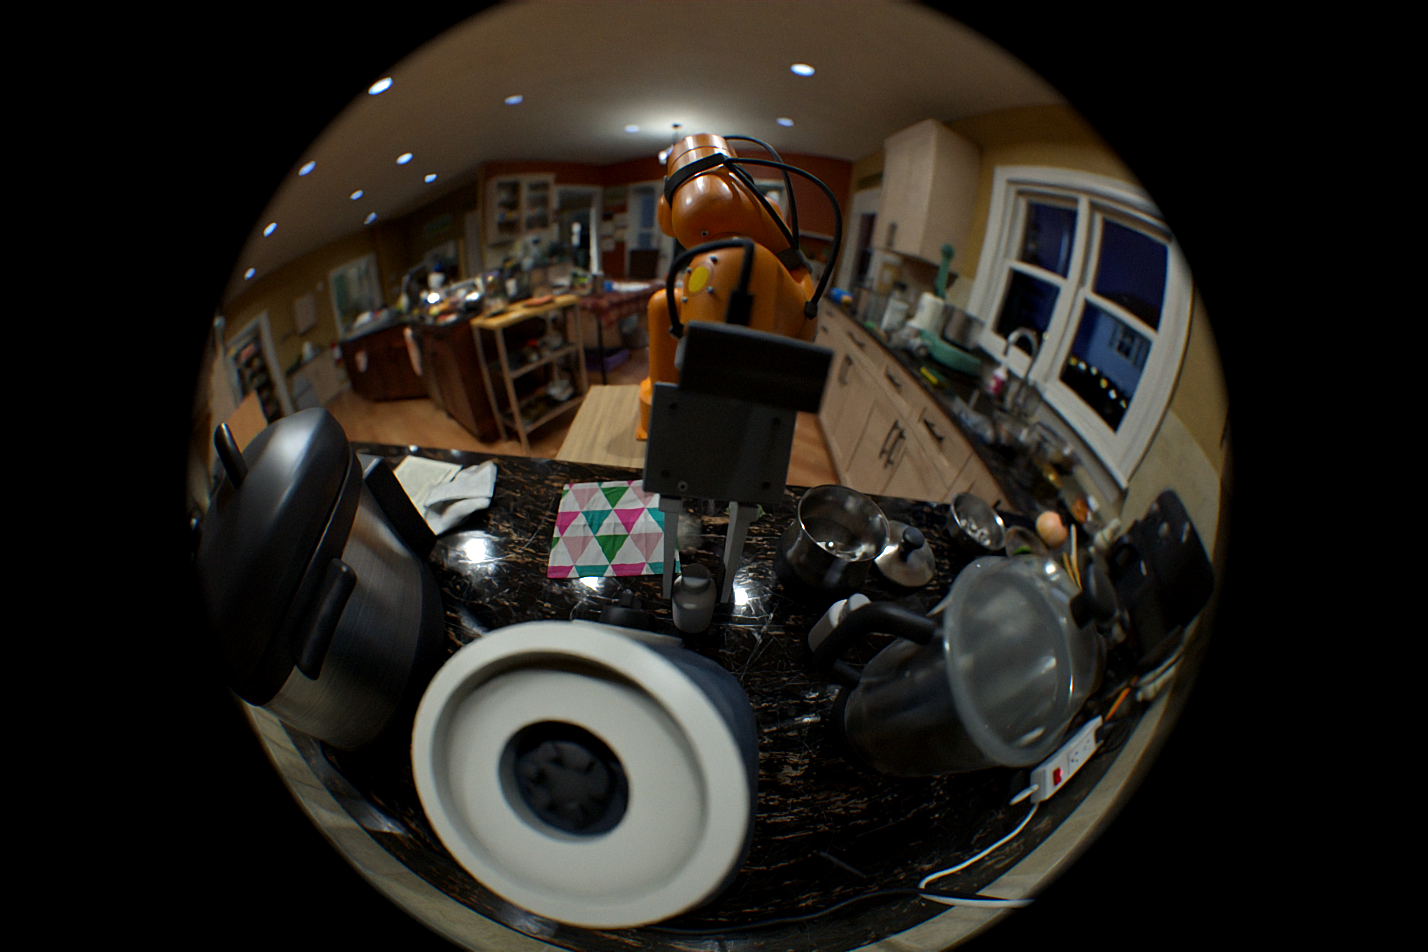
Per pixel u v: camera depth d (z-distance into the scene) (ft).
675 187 0.687
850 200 8.739
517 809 0.227
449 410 6.454
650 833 0.234
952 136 2.038
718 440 0.704
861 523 1.162
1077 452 2.081
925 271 5.220
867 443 4.812
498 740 0.289
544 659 0.400
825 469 6.537
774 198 10.028
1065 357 2.215
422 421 6.845
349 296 10.057
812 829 0.514
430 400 7.725
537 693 0.359
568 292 7.624
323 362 6.466
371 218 5.215
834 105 3.628
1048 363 2.522
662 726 0.355
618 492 1.424
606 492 1.418
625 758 0.314
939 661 0.401
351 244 5.499
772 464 0.727
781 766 0.680
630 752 0.321
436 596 0.830
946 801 0.487
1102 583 0.208
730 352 0.417
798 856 0.445
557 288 5.832
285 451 0.248
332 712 0.221
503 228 9.324
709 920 0.263
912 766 0.407
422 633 0.654
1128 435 1.261
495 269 10.247
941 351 3.706
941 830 0.401
